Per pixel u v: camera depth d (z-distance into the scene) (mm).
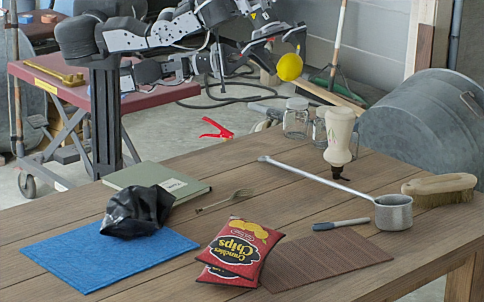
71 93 3484
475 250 1990
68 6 5211
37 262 1835
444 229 2013
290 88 5554
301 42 2020
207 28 2074
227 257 1726
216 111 5159
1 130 4228
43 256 1855
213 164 2310
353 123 2173
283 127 2485
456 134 3560
